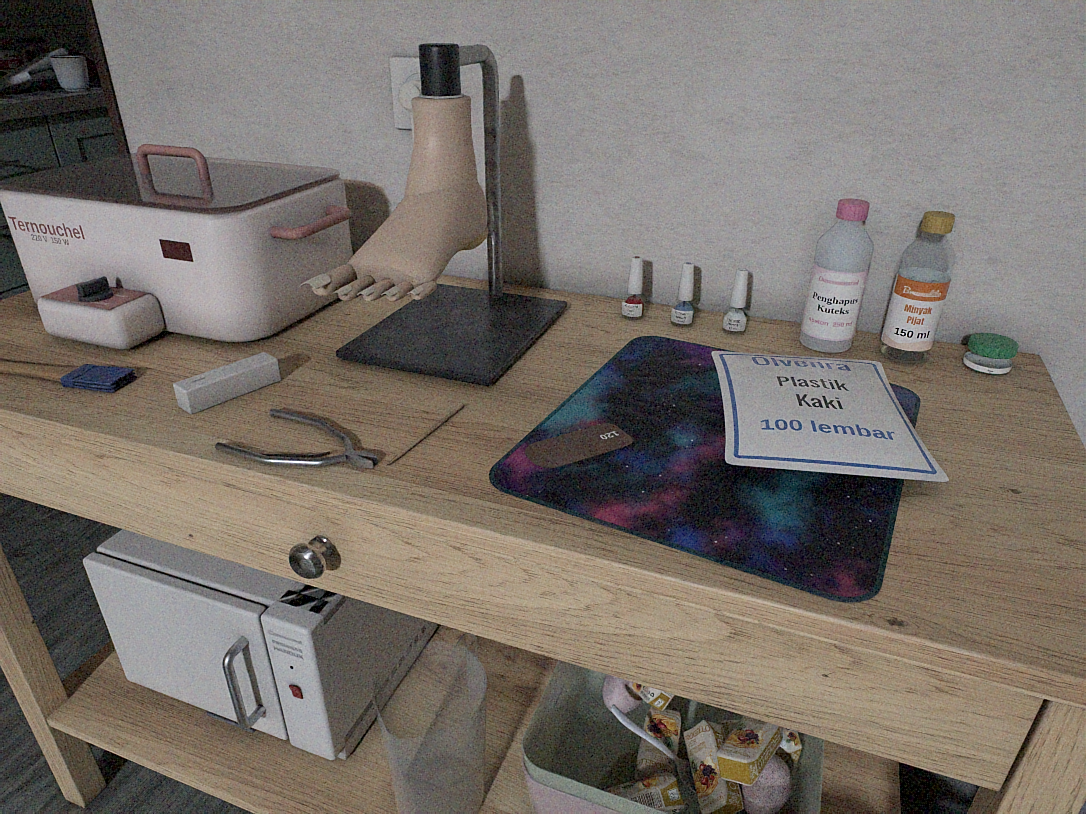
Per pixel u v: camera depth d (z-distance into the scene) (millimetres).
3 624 962
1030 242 769
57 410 693
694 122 835
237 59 1008
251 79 1014
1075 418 830
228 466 612
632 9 806
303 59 973
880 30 734
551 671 1124
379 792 952
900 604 474
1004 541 529
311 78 981
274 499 646
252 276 790
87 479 737
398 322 851
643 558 512
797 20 755
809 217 836
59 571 1614
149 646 991
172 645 968
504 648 1163
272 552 681
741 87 802
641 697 1005
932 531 539
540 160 919
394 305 932
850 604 474
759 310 904
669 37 805
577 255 958
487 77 802
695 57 805
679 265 915
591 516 551
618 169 889
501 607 603
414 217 692
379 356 771
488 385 738
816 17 748
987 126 738
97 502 749
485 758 995
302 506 636
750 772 848
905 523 547
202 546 717
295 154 1043
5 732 1261
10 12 2407
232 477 615
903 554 516
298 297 862
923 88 743
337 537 638
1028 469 610
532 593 583
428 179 710
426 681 1107
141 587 930
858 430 616
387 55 929
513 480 592
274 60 989
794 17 755
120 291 822
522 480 592
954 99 738
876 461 586
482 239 787
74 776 1112
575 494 576
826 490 581
